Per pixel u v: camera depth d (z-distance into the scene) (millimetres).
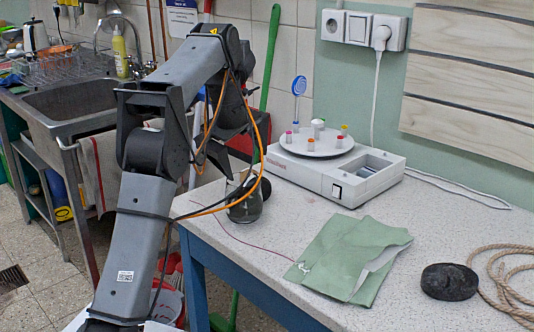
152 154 574
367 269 768
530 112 893
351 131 1289
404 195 1048
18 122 2419
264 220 956
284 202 1025
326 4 1209
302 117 1410
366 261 760
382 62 1141
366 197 1008
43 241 2448
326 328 761
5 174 3062
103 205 1671
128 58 1974
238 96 805
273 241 887
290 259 832
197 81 640
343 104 1278
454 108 1020
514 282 763
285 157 1094
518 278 772
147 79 596
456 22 949
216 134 831
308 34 1283
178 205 1018
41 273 2198
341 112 1293
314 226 934
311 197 1044
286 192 1067
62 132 1517
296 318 819
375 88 1115
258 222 950
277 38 1378
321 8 1226
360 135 1270
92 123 1583
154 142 576
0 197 2898
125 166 586
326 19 1176
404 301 731
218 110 691
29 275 2181
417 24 1018
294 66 1364
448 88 1015
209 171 1935
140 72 1934
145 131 592
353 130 1282
